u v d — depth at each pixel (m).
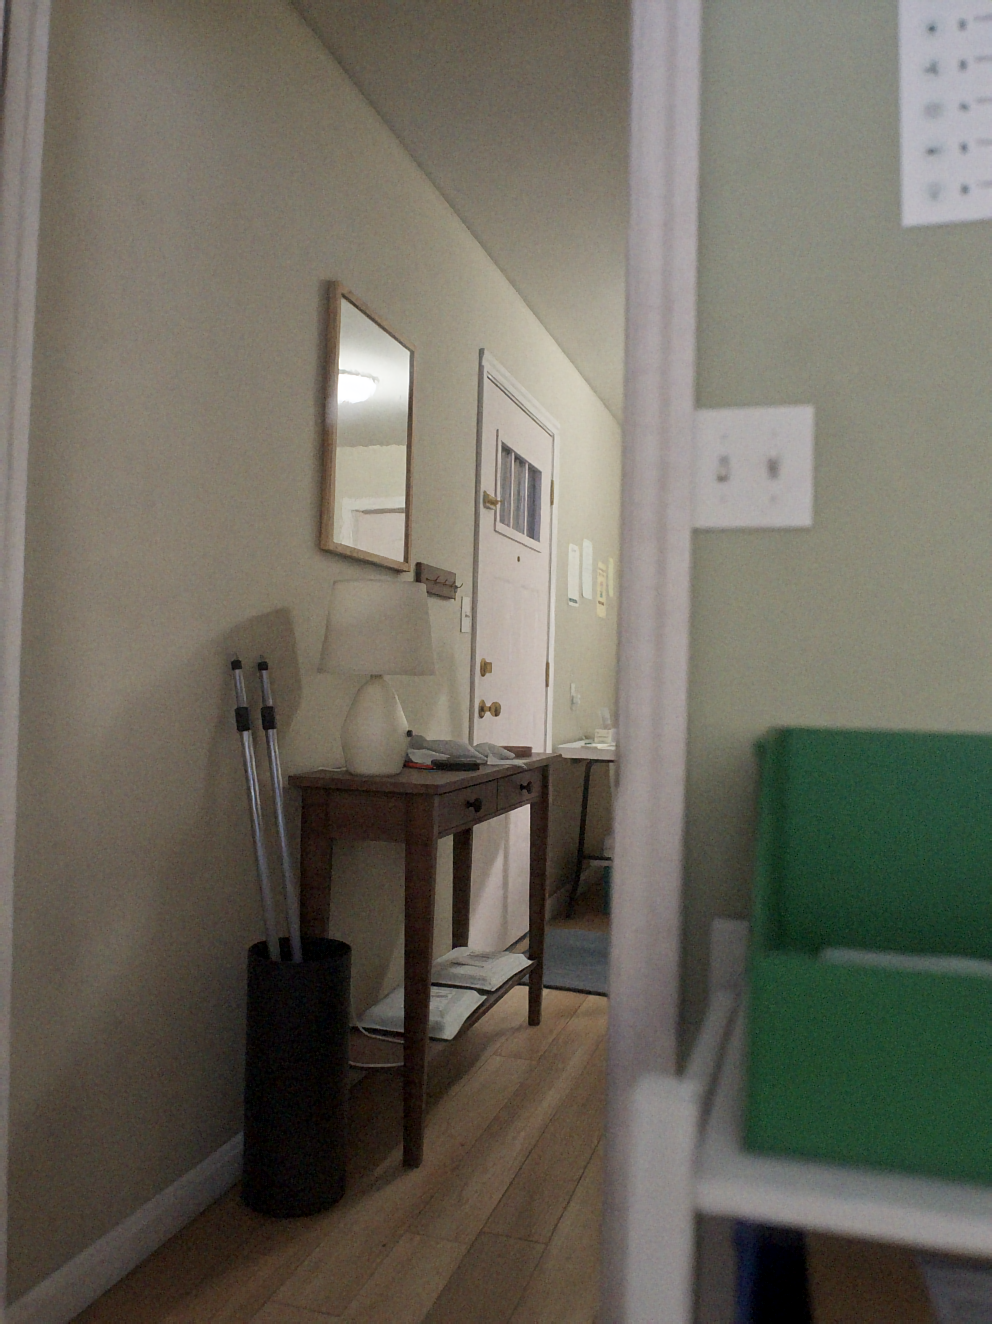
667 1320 0.539
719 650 1.002
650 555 1.015
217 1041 2.038
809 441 0.978
